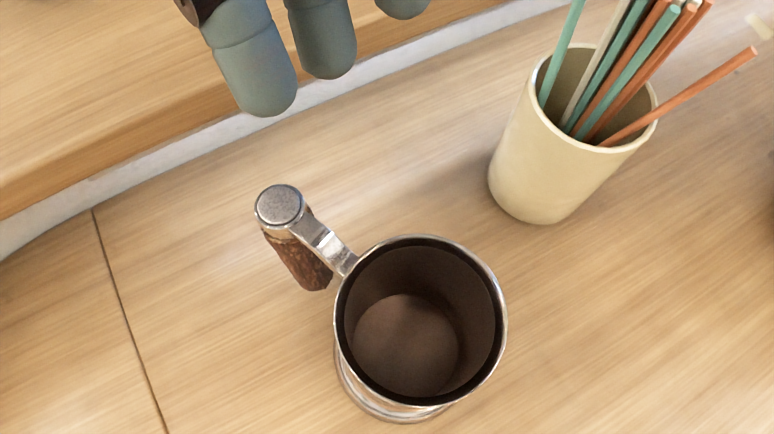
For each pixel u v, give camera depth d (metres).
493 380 0.334
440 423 0.323
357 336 0.330
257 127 0.401
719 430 0.324
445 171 0.394
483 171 0.395
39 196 0.240
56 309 0.342
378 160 0.396
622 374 0.338
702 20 0.473
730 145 0.415
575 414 0.327
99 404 0.318
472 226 0.377
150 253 0.361
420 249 0.233
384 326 0.333
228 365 0.332
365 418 0.323
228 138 0.394
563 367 0.339
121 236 0.365
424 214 0.379
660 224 0.383
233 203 0.378
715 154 0.410
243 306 0.348
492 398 0.330
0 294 0.344
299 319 0.346
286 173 0.389
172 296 0.349
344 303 0.215
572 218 0.382
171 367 0.330
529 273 0.364
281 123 0.407
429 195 0.386
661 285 0.364
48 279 0.350
